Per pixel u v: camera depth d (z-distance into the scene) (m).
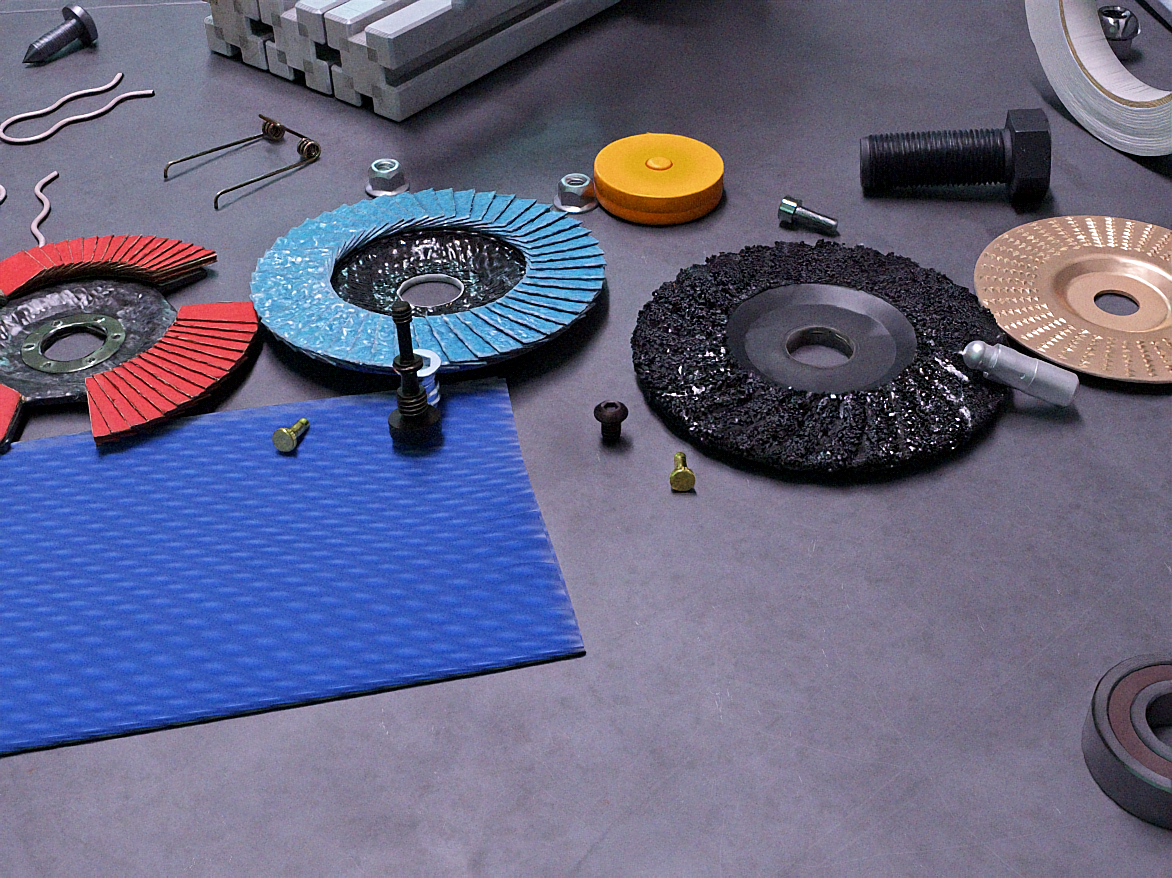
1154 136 0.590
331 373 0.506
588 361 0.509
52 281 0.543
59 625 0.416
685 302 0.517
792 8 0.723
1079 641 0.408
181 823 0.367
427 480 0.459
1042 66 0.635
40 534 0.445
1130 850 0.356
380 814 0.369
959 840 0.359
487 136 0.630
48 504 0.455
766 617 0.417
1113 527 0.442
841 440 0.459
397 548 0.437
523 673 0.403
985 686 0.396
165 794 0.374
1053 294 0.522
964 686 0.396
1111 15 0.676
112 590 0.426
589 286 0.517
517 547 0.434
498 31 0.669
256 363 0.511
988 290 0.524
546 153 0.618
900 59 0.679
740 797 0.371
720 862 0.356
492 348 0.488
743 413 0.469
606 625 0.416
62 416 0.491
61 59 0.697
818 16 0.715
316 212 0.586
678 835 0.362
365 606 0.420
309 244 0.547
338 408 0.488
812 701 0.394
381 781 0.376
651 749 0.383
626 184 0.570
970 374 0.483
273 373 0.507
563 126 0.635
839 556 0.435
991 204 0.581
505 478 0.454
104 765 0.381
